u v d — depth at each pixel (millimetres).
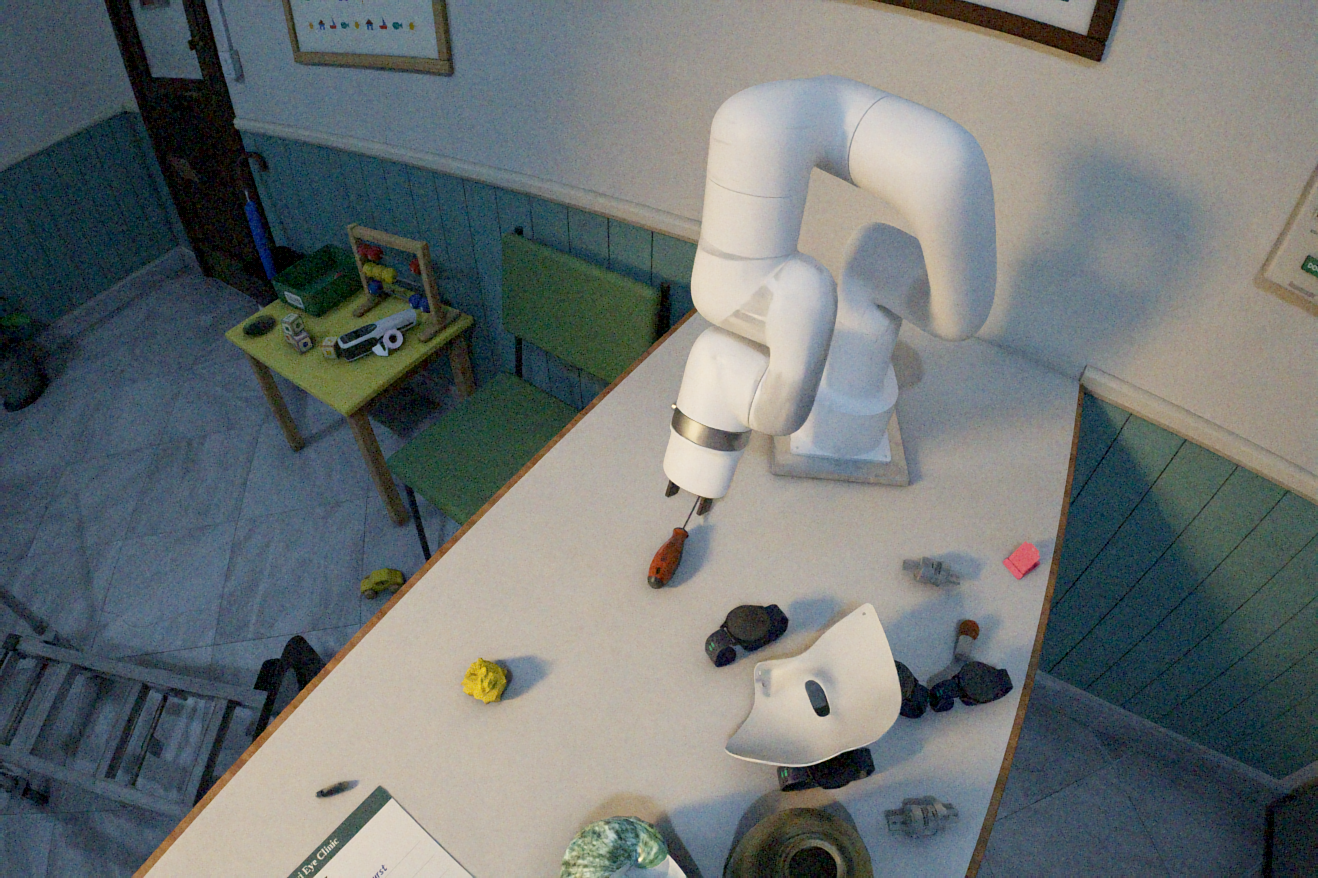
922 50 797
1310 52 514
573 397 1750
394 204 1630
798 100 418
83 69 1968
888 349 705
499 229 1482
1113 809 1307
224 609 1572
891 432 832
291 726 531
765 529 730
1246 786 1267
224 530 1757
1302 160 593
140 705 1118
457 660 598
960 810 514
